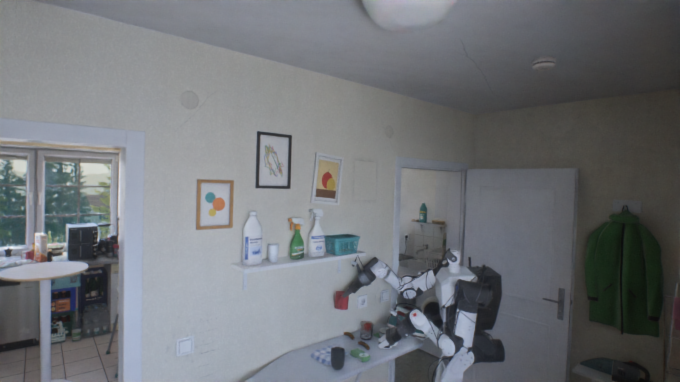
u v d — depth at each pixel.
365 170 2.440
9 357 3.546
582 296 2.616
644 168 2.351
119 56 1.512
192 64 1.704
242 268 1.748
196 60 1.715
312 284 2.188
